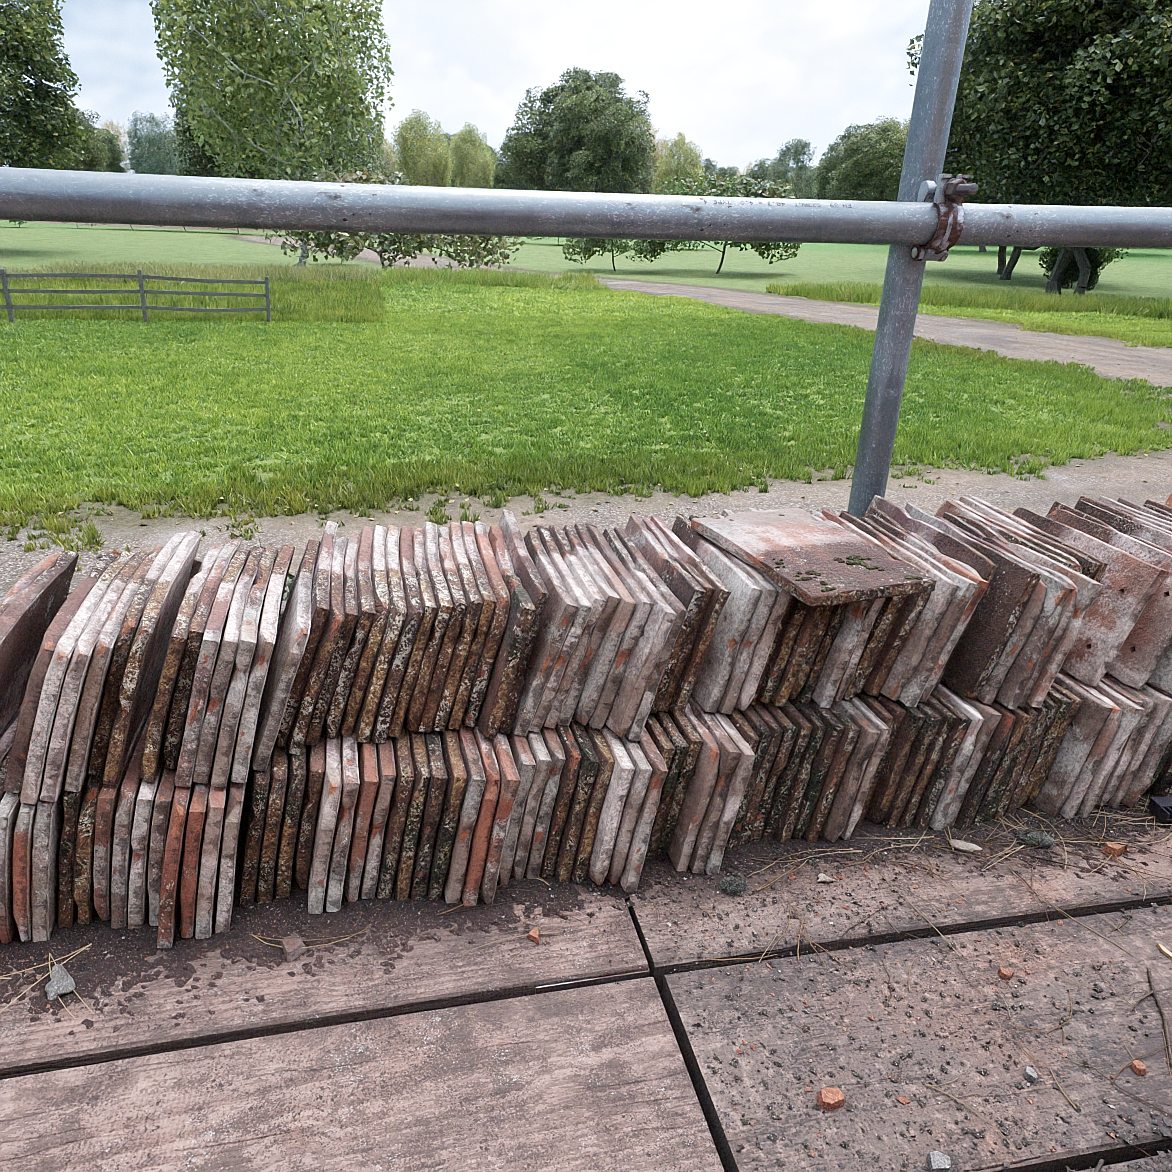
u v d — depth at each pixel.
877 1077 0.761
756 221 1.050
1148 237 1.165
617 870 0.944
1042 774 1.091
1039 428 14.811
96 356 18.301
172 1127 0.704
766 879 0.974
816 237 1.079
